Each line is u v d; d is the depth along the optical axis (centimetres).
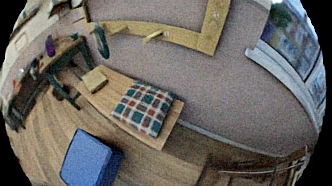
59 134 75.0
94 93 68.3
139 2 34.0
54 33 106.6
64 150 64.8
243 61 32.6
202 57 42.4
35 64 47.4
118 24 43.8
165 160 80.1
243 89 41.1
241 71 36.1
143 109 53.1
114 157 64.1
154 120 51.0
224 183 50.8
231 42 30.5
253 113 46.3
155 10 35.0
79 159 45.2
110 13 44.0
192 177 68.6
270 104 34.8
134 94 59.1
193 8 28.3
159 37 40.7
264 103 37.3
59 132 76.6
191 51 43.0
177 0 28.2
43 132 65.0
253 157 72.0
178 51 46.3
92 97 65.8
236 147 84.9
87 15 48.2
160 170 73.5
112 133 92.2
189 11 29.9
